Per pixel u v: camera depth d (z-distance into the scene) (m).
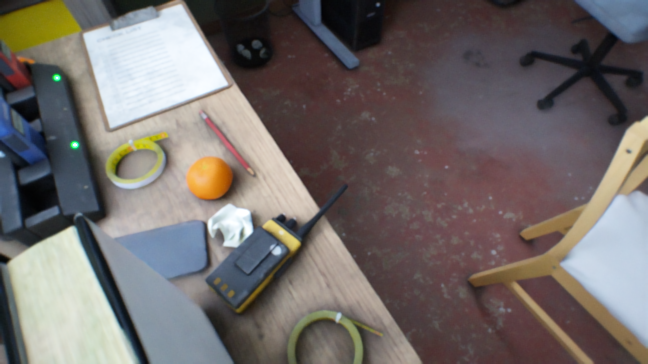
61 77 0.637
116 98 0.631
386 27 2.004
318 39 1.960
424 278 1.241
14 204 0.459
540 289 1.212
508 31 1.961
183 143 0.578
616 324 0.782
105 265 0.221
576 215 1.072
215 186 0.486
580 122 1.602
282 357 0.407
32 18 0.803
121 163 0.560
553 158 1.500
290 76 1.806
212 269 0.464
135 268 0.267
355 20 1.743
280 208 0.510
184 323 0.302
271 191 0.526
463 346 1.123
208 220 0.503
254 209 0.510
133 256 0.286
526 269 0.950
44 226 0.462
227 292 0.414
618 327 0.781
